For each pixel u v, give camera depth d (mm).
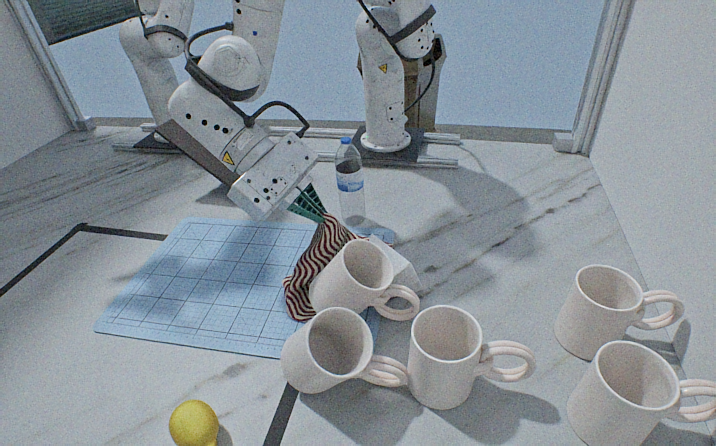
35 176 1026
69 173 1026
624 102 747
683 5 554
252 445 448
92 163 1065
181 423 423
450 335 500
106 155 1100
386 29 775
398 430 454
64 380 526
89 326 602
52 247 769
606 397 380
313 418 471
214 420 440
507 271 650
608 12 761
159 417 479
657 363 399
